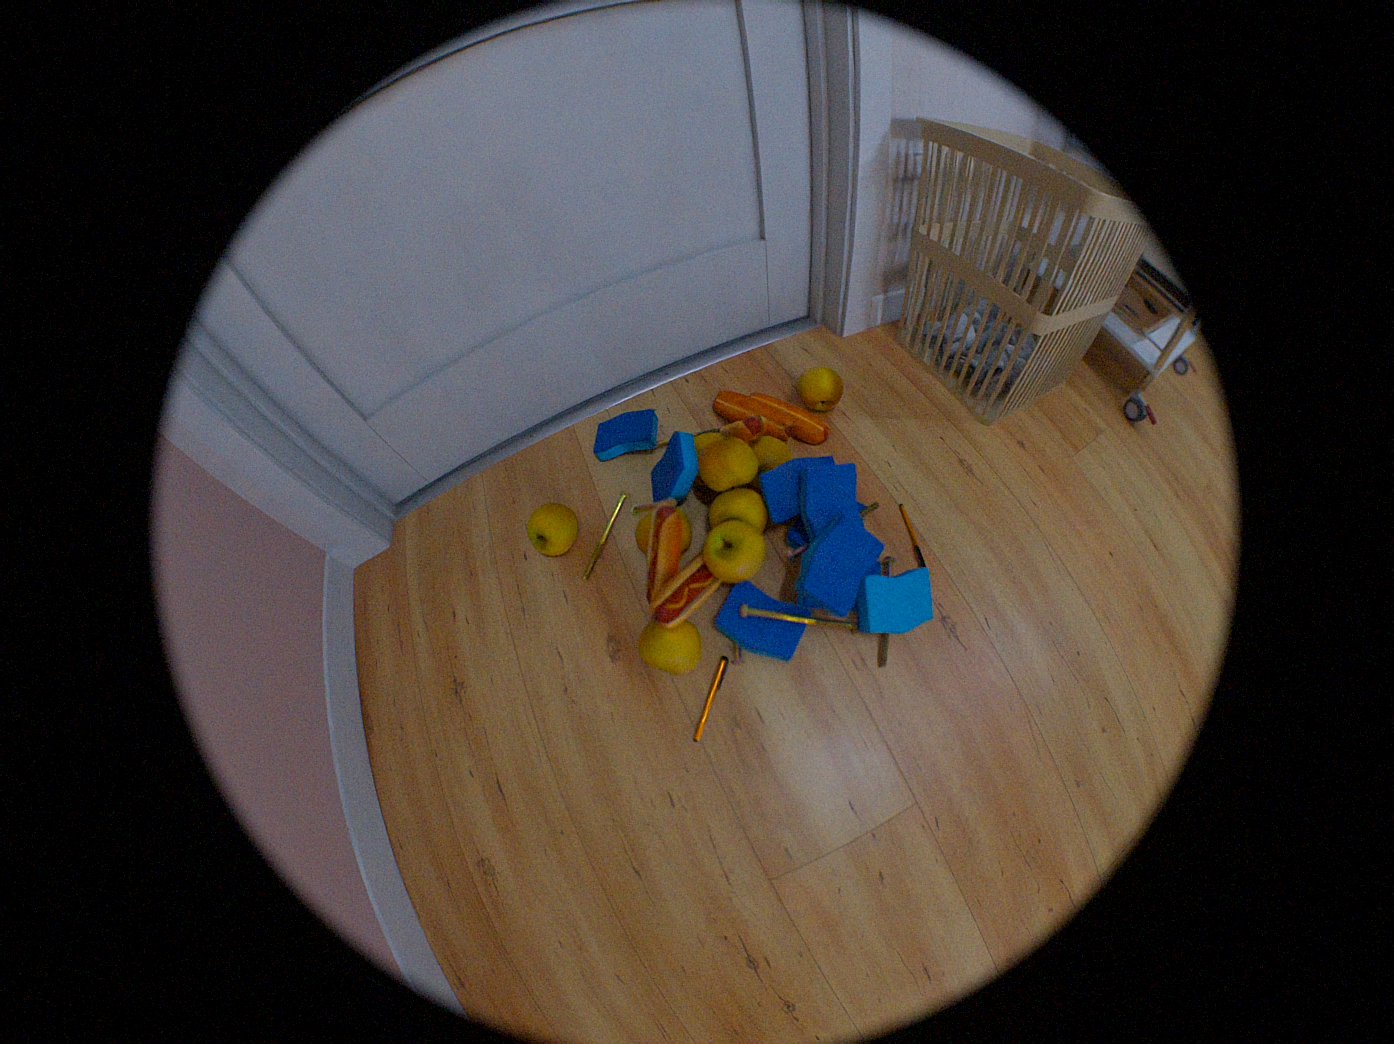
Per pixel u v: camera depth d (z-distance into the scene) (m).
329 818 0.325
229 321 0.266
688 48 0.283
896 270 0.629
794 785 0.401
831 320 0.712
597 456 0.638
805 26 0.261
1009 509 0.510
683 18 0.241
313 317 0.361
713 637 0.499
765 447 0.531
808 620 0.455
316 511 0.498
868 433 0.607
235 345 0.294
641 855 0.381
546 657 0.514
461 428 0.637
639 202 0.468
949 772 0.372
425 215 0.351
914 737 0.402
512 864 0.382
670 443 0.545
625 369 0.701
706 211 0.515
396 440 0.584
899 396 0.635
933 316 0.566
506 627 0.542
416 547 0.636
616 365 0.685
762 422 0.498
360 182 0.267
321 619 0.509
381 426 0.547
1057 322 0.380
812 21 0.245
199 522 0.297
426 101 0.229
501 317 0.528
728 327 0.713
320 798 0.331
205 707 0.221
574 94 0.301
